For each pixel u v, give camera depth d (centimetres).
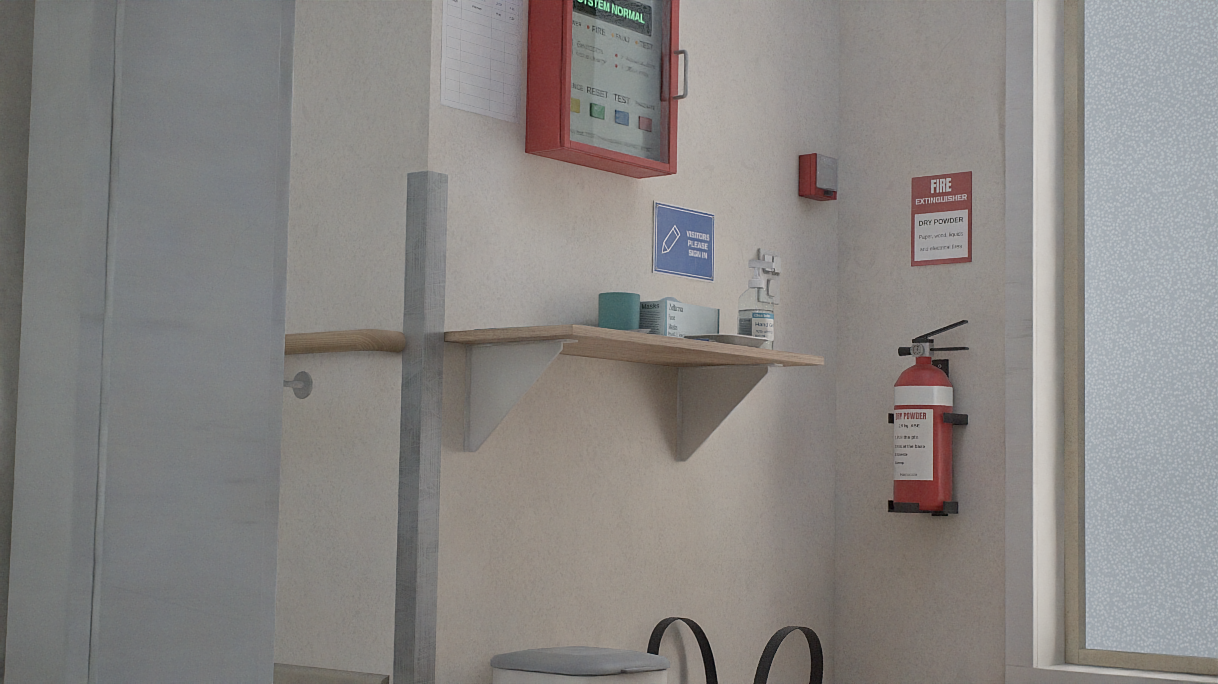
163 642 111.3
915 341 402.1
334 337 326.4
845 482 421.0
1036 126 396.8
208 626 113.9
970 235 405.1
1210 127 389.0
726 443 391.0
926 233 412.1
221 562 114.9
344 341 324.6
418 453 321.9
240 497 116.2
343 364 336.1
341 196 339.9
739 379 370.2
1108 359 399.6
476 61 336.4
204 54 115.3
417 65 329.6
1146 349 394.3
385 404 328.3
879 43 424.0
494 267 338.1
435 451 324.5
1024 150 396.6
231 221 116.5
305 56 349.3
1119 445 396.5
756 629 396.8
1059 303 402.0
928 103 414.6
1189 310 388.9
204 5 115.5
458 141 332.2
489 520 334.6
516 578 339.5
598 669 311.4
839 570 420.2
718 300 390.8
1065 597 397.9
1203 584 382.6
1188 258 389.9
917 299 412.6
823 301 421.7
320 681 330.7
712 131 391.4
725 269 393.1
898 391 398.9
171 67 113.4
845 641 417.8
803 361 360.8
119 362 109.7
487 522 334.2
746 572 394.8
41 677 108.1
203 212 114.8
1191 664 379.3
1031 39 397.5
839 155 428.7
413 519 321.5
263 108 118.8
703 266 386.6
